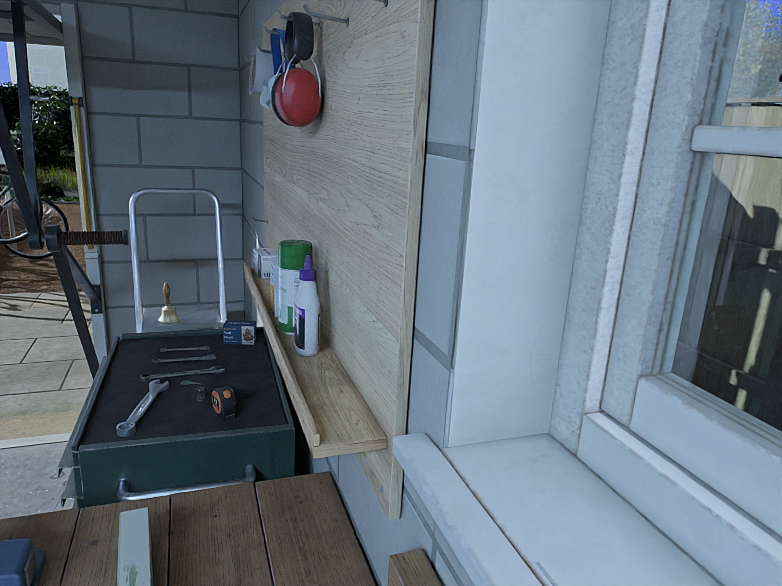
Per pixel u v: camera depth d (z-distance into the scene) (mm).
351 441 751
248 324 1781
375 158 762
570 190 608
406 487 766
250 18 2195
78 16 2409
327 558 957
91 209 2574
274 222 1681
